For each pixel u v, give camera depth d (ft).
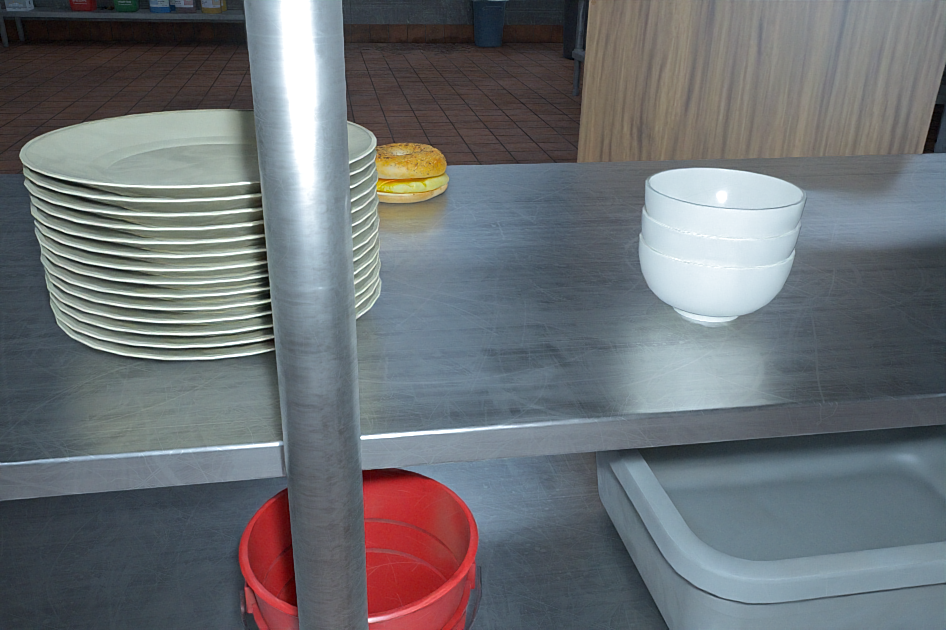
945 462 3.230
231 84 16.499
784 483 3.240
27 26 21.744
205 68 18.304
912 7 3.832
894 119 4.029
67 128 1.969
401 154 3.070
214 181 1.785
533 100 15.622
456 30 23.556
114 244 1.787
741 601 1.995
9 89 15.370
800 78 4.120
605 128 4.592
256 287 1.677
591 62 4.487
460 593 2.047
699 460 3.211
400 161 2.892
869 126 4.082
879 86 4.001
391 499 2.353
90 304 1.763
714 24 4.180
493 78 17.945
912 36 3.874
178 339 1.812
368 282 1.931
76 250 1.755
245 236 1.625
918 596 2.210
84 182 1.558
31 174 1.688
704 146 4.421
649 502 2.224
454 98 15.645
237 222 1.747
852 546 2.913
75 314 1.738
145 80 16.671
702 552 2.042
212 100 14.909
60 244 1.766
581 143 4.677
